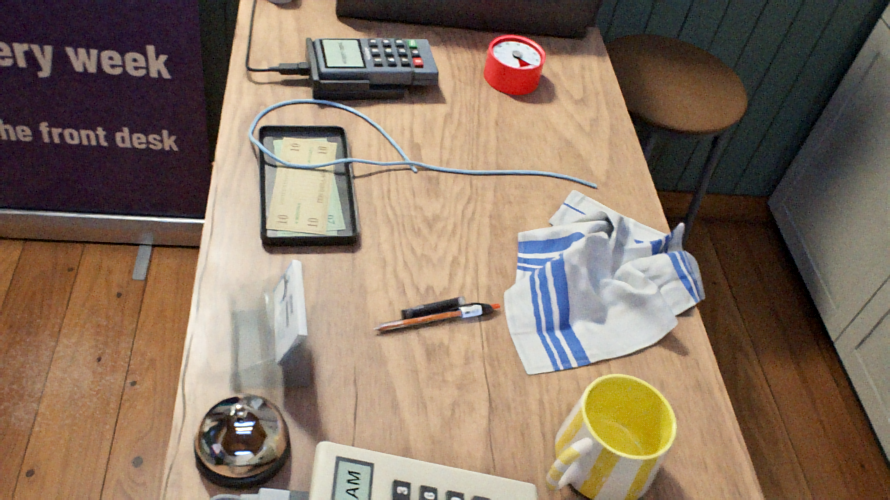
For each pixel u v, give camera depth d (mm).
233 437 696
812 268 2162
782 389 2060
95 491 1633
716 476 794
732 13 1935
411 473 699
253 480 709
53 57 1679
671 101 1662
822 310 2112
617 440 798
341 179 986
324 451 684
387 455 703
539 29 1254
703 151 2256
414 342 847
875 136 1954
